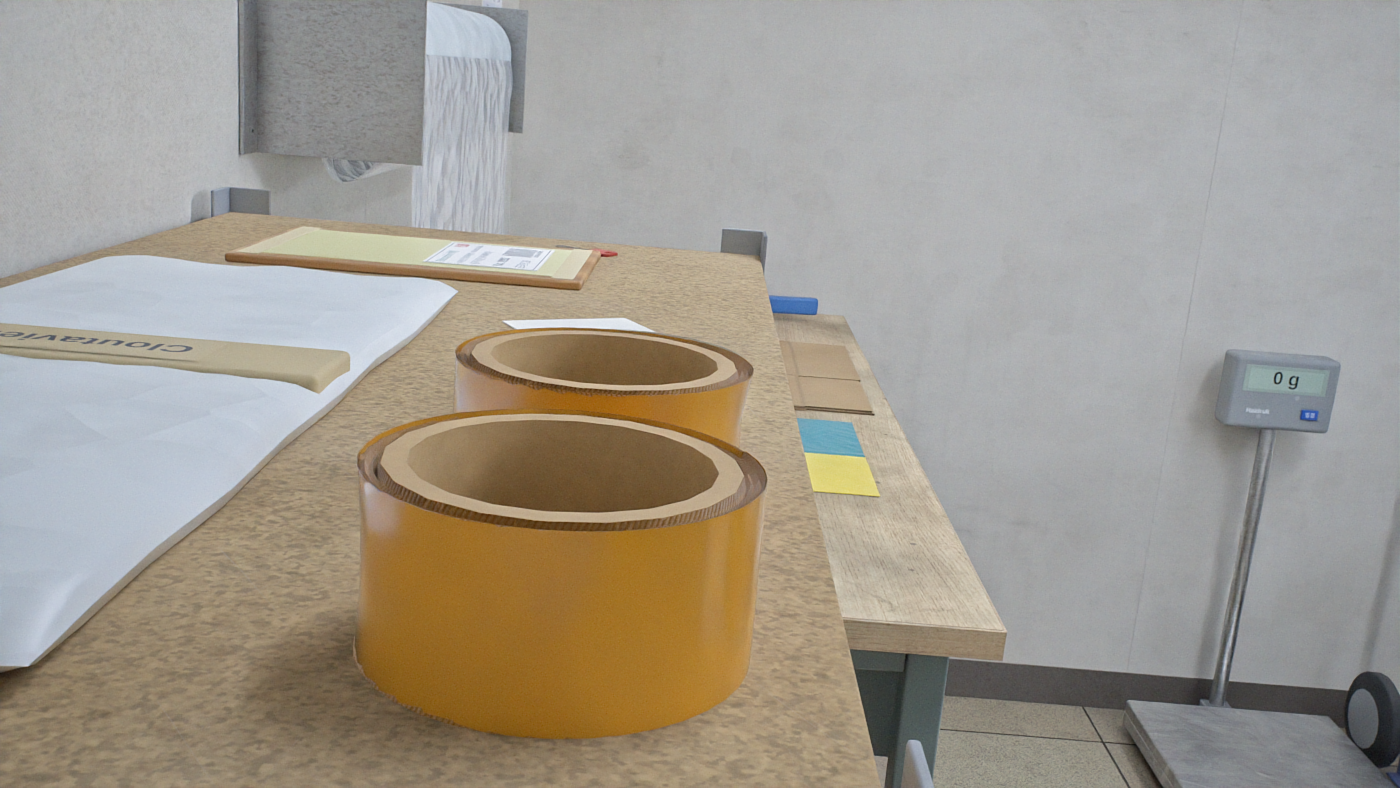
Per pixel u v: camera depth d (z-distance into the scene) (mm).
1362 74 2650
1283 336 2779
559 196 2723
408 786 265
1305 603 2923
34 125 793
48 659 305
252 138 1154
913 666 1257
